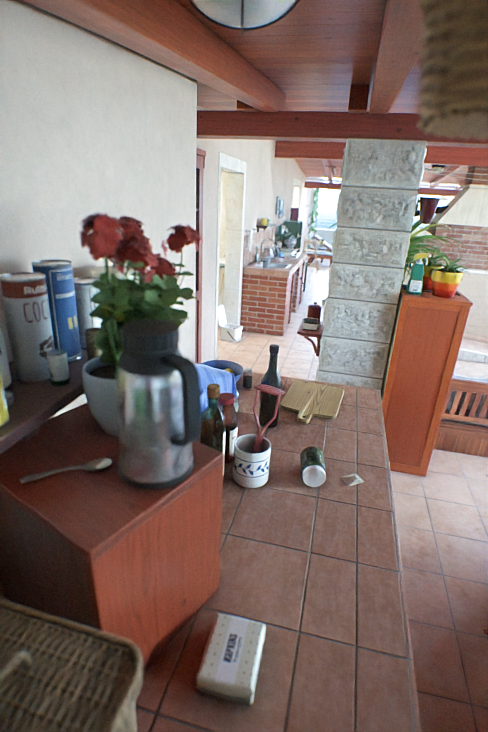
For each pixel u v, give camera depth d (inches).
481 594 79.77
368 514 42.38
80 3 27.83
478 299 258.60
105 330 27.88
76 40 34.72
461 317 97.28
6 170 29.86
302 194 416.55
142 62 45.40
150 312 27.48
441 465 120.18
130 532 22.22
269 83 82.97
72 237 38.36
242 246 209.07
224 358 191.24
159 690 26.11
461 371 221.34
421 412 108.45
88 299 34.45
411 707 25.77
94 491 24.17
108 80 39.97
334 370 112.87
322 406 62.75
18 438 24.13
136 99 45.41
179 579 27.87
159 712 24.93
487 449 128.72
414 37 33.44
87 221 21.87
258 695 26.14
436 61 13.04
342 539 39.05
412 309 99.58
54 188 35.05
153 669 27.31
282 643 29.44
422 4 14.67
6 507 25.11
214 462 27.78
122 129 43.66
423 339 101.52
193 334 74.97
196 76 54.39
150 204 52.24
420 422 109.53
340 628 30.70
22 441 28.50
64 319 31.80
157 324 23.57
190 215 65.67
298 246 359.26
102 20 31.55
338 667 28.01
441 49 12.50
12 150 30.10
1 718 16.22
